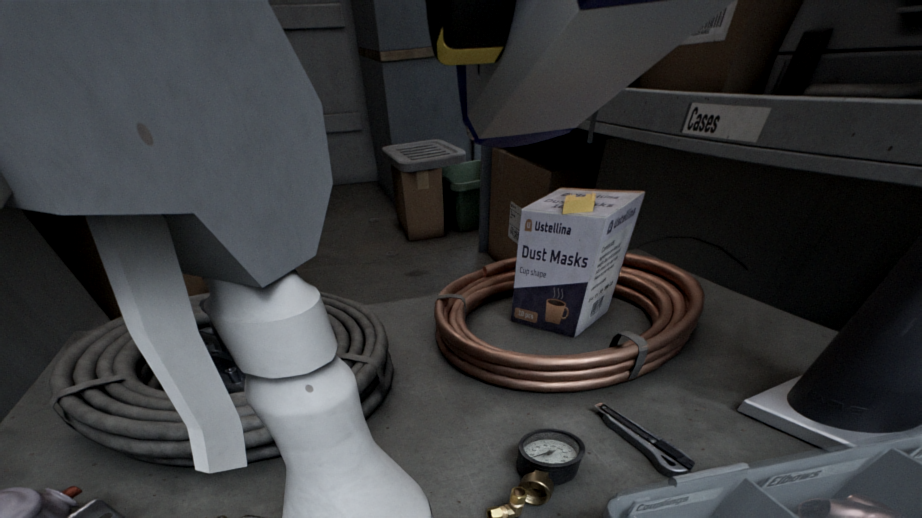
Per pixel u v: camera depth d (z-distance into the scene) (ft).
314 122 0.379
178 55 0.271
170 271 0.313
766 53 2.081
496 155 4.370
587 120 2.835
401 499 0.600
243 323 0.367
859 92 1.644
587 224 1.569
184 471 1.349
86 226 3.080
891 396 1.123
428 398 1.600
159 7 0.259
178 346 0.326
